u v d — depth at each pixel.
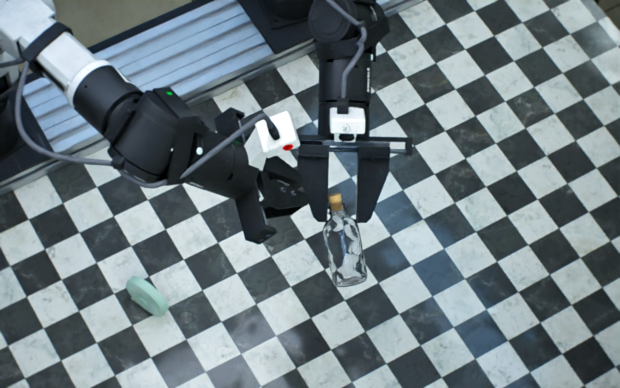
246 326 1.823
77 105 1.411
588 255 1.892
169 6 3.188
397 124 1.983
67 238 1.876
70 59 1.435
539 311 1.849
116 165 1.369
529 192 1.937
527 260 1.885
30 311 1.821
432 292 1.857
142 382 1.780
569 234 1.907
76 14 3.169
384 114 1.990
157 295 1.778
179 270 1.859
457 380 1.797
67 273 1.850
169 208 1.904
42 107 1.928
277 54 1.993
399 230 1.900
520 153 1.967
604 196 1.938
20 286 1.838
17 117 1.404
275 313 1.834
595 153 1.972
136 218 1.895
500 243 1.896
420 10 2.082
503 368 1.807
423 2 2.090
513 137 1.980
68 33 1.460
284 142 1.428
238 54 1.987
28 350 1.794
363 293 1.853
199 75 1.971
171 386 1.779
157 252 1.871
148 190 1.916
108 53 1.975
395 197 1.925
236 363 1.798
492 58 2.045
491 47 2.054
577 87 2.026
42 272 1.850
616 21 3.218
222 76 1.964
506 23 2.077
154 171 1.380
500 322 1.839
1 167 1.872
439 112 1.995
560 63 2.045
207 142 1.414
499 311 1.847
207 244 1.879
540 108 2.005
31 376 1.777
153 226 1.890
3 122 1.824
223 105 1.988
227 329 1.820
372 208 1.591
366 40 1.576
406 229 1.902
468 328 1.833
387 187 1.932
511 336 1.830
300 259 1.874
